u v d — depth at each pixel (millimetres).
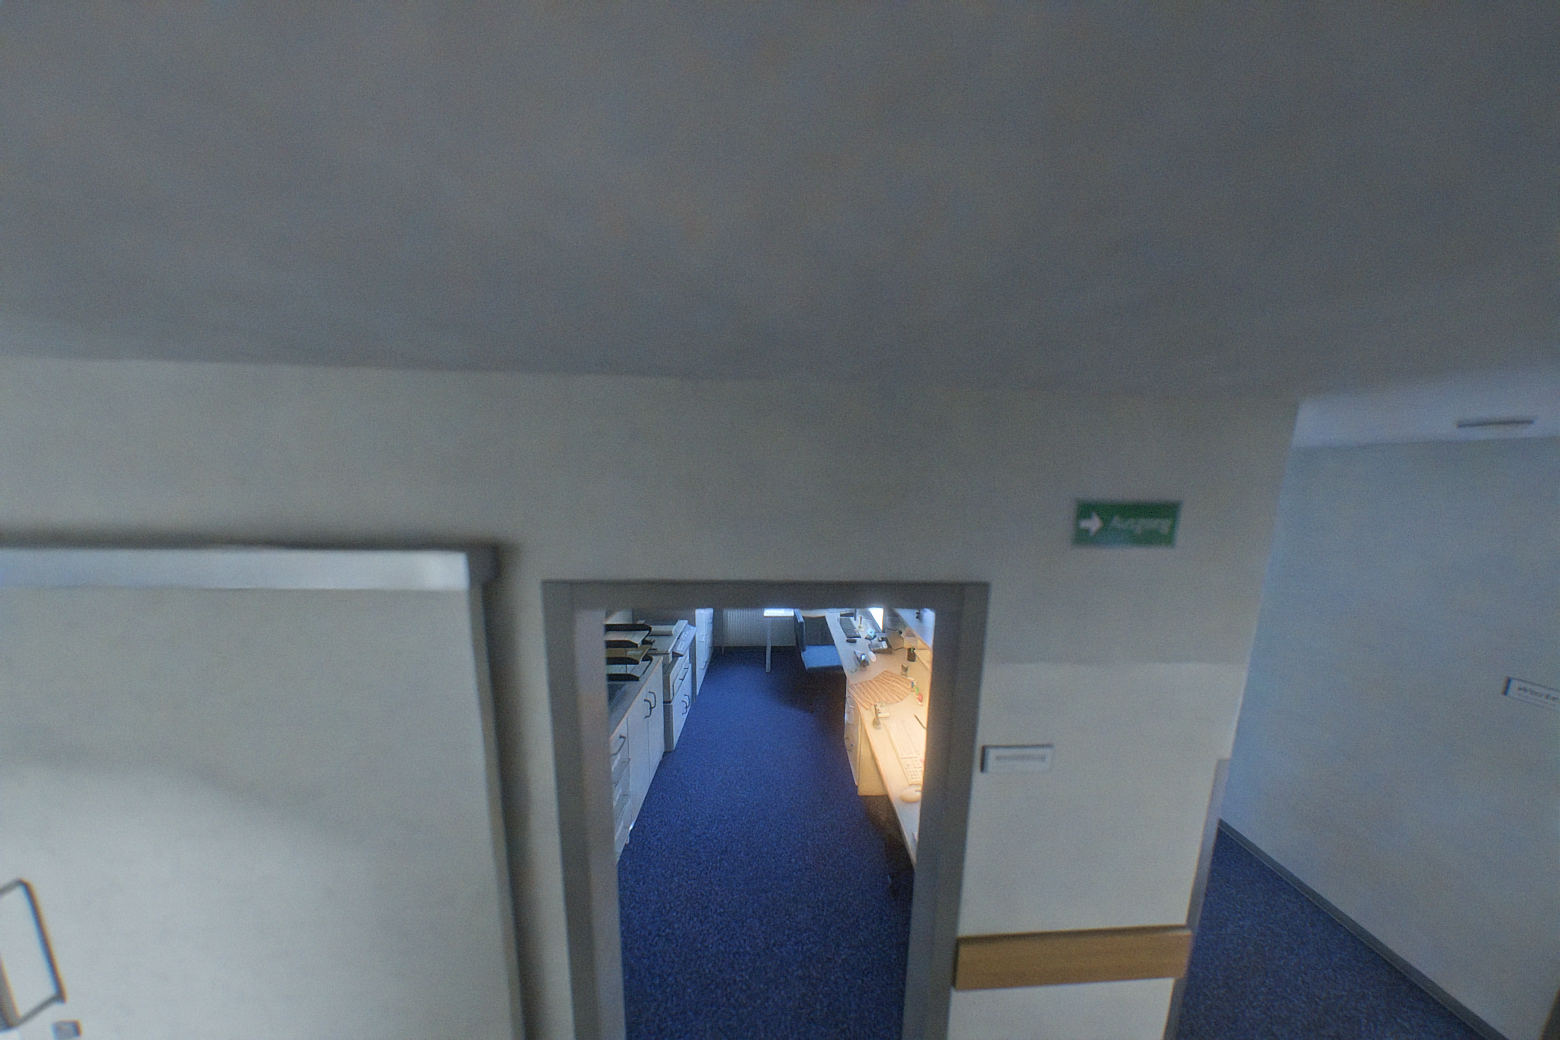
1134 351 563
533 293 420
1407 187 246
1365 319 439
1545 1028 1255
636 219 295
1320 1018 1408
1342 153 222
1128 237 304
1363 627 1675
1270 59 174
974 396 817
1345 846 1717
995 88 191
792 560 844
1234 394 808
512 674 845
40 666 727
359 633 752
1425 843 1504
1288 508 1929
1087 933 1022
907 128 214
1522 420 955
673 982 1480
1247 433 863
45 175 258
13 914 792
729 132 219
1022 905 1009
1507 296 379
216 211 293
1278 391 775
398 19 166
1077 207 272
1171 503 869
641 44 174
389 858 822
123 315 499
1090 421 839
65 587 690
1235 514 889
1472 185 243
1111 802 980
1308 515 1855
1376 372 634
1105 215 279
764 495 821
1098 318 454
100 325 536
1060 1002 1063
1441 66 175
